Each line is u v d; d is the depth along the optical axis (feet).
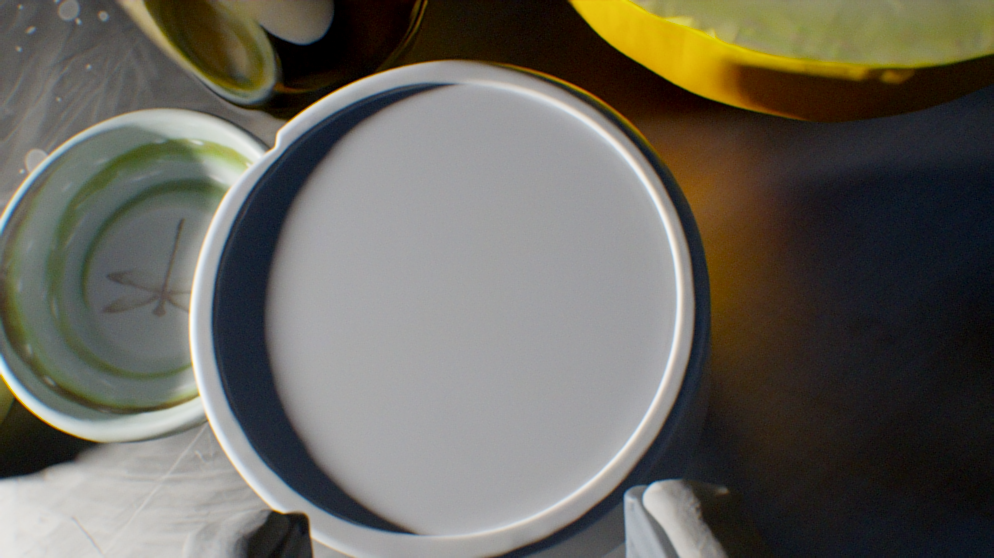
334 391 0.543
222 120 0.846
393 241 0.562
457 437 0.527
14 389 0.803
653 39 0.617
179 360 0.840
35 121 0.965
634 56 0.688
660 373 0.521
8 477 0.863
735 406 0.786
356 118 0.587
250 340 0.558
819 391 0.780
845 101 0.610
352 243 0.566
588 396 0.523
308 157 0.584
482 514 0.514
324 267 0.564
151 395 0.826
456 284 0.550
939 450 0.754
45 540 0.841
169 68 0.958
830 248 0.811
